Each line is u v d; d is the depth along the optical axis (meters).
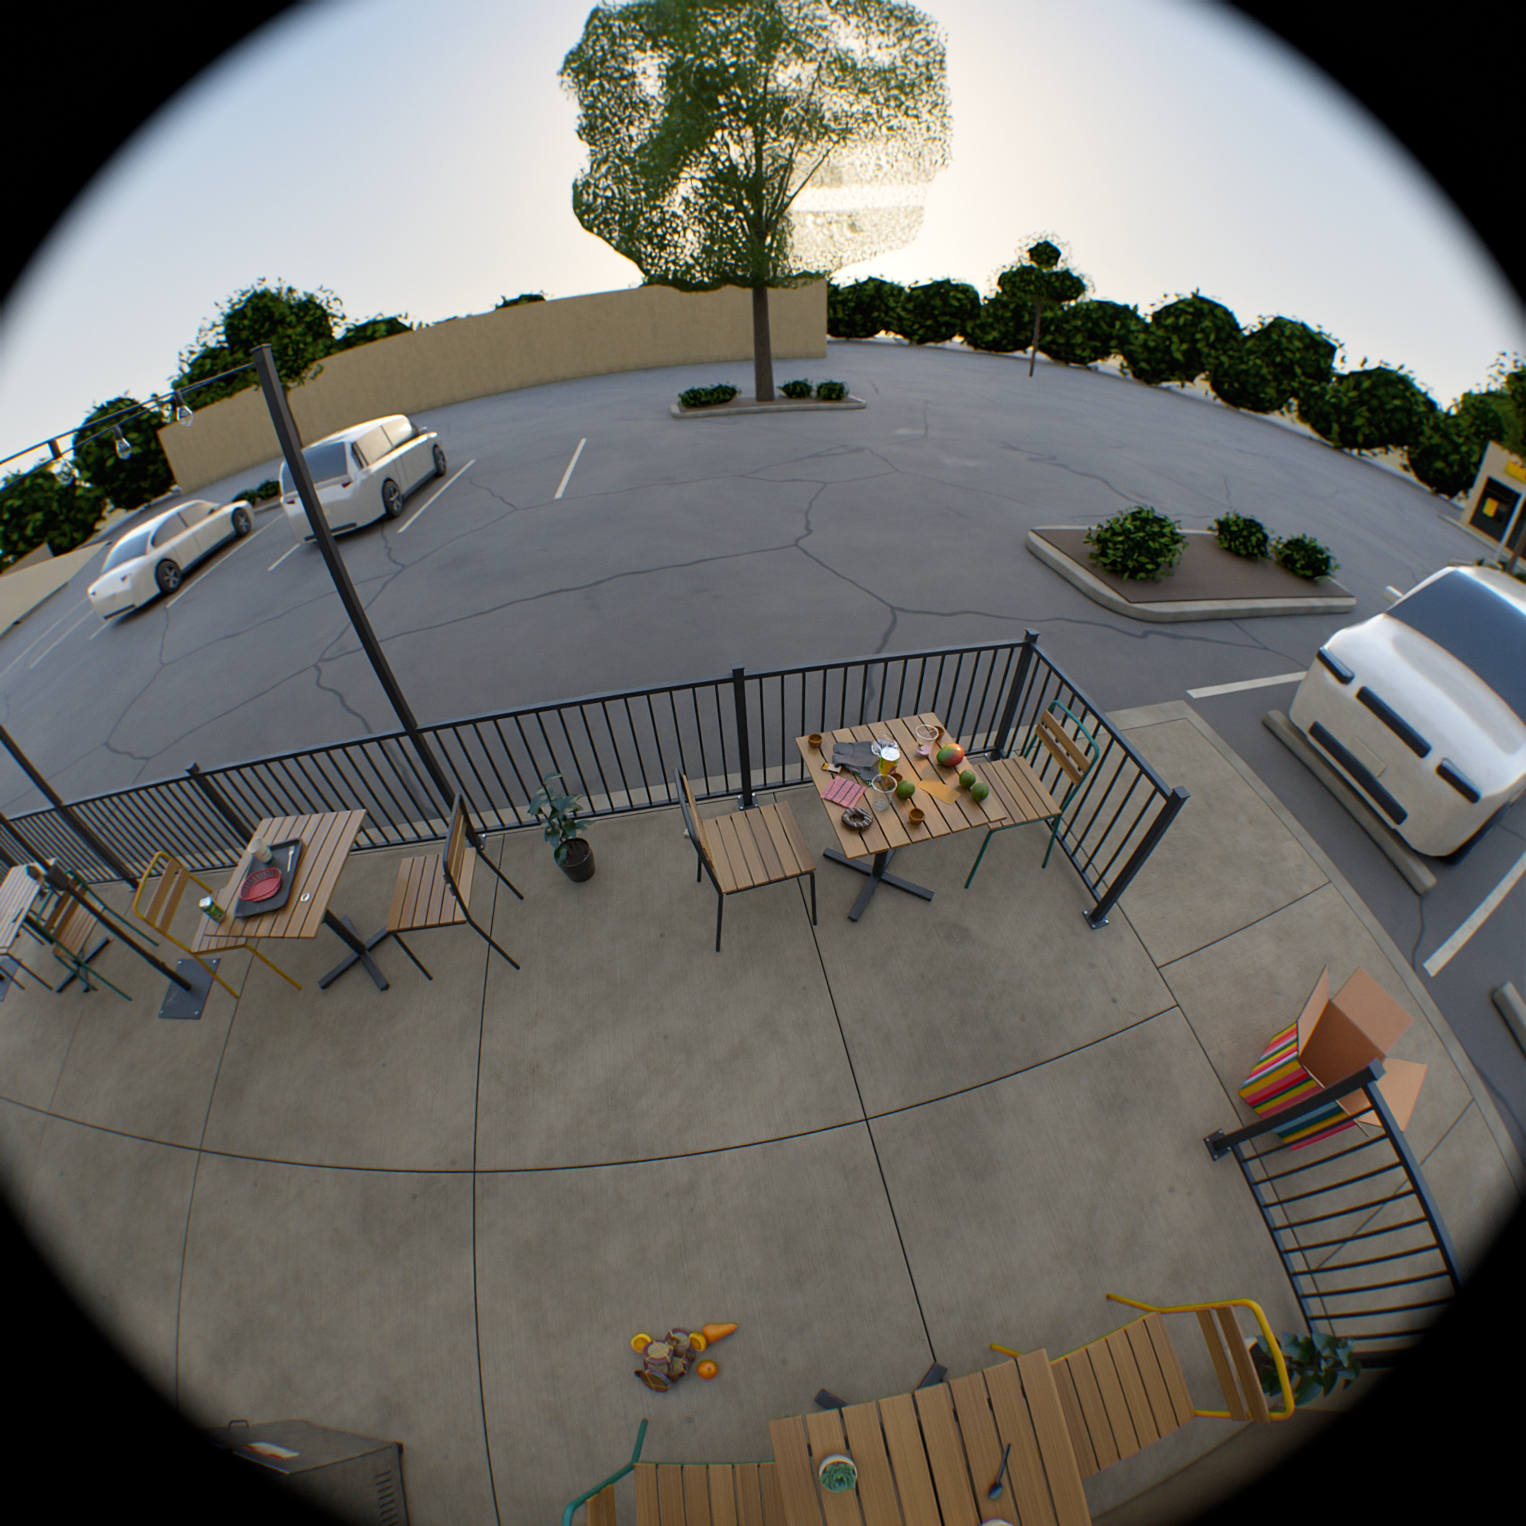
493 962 2.458
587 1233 1.603
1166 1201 1.501
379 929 2.565
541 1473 0.909
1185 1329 1.115
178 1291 1.037
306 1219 1.465
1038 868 2.759
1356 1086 1.029
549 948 2.523
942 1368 1.186
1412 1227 1.018
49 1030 1.730
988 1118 1.878
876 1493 0.613
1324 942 2.182
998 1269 1.445
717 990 2.367
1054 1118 1.838
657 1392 1.183
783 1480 0.653
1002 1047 2.091
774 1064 2.112
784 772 3.078
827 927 2.587
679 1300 1.436
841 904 2.678
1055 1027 2.126
